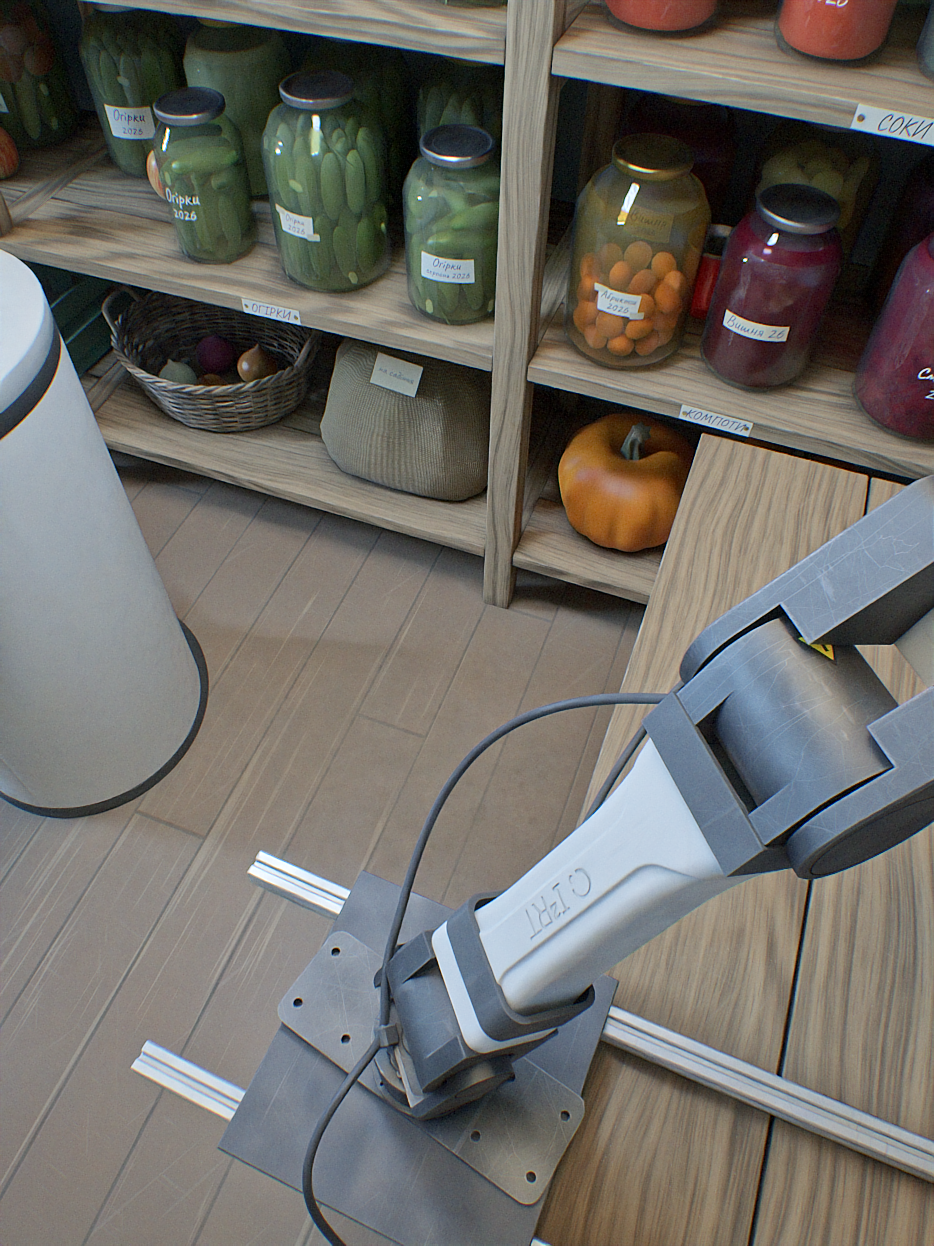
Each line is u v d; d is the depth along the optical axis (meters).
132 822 1.265
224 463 1.497
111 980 1.136
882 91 0.764
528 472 1.495
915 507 0.303
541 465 1.505
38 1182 1.000
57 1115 1.042
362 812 1.280
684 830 0.339
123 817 1.269
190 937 1.171
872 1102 0.582
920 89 0.769
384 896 0.635
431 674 1.421
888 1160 0.554
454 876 1.226
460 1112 0.544
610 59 0.796
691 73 0.781
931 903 0.663
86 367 1.635
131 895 1.202
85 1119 1.040
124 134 1.290
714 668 0.331
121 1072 1.072
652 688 0.773
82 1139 1.028
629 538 1.327
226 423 1.506
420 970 0.465
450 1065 0.434
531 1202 0.516
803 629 0.313
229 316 1.634
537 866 0.408
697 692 0.336
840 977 0.631
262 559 1.557
